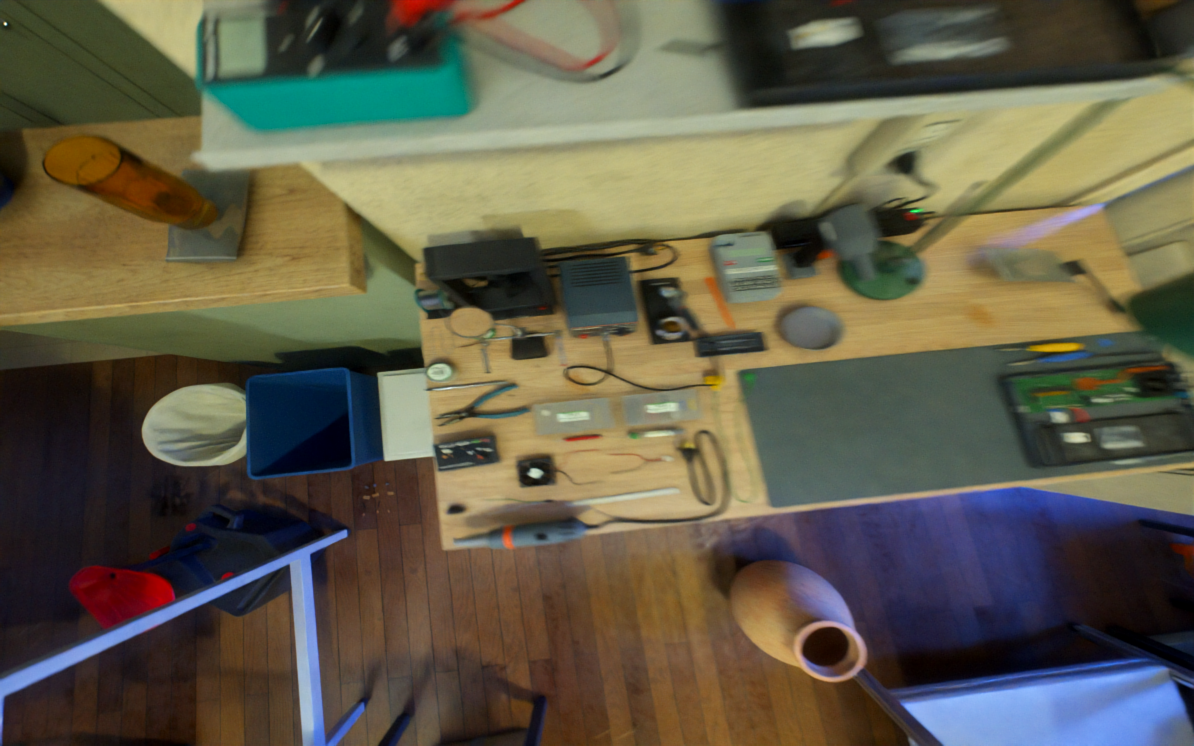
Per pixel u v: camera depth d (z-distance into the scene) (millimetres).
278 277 496
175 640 1226
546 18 227
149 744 1174
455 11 227
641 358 616
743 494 581
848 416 602
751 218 644
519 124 214
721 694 1221
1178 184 631
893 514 1327
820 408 604
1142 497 752
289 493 1311
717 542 1303
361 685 1211
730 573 1286
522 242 457
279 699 1201
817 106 212
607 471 584
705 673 1231
